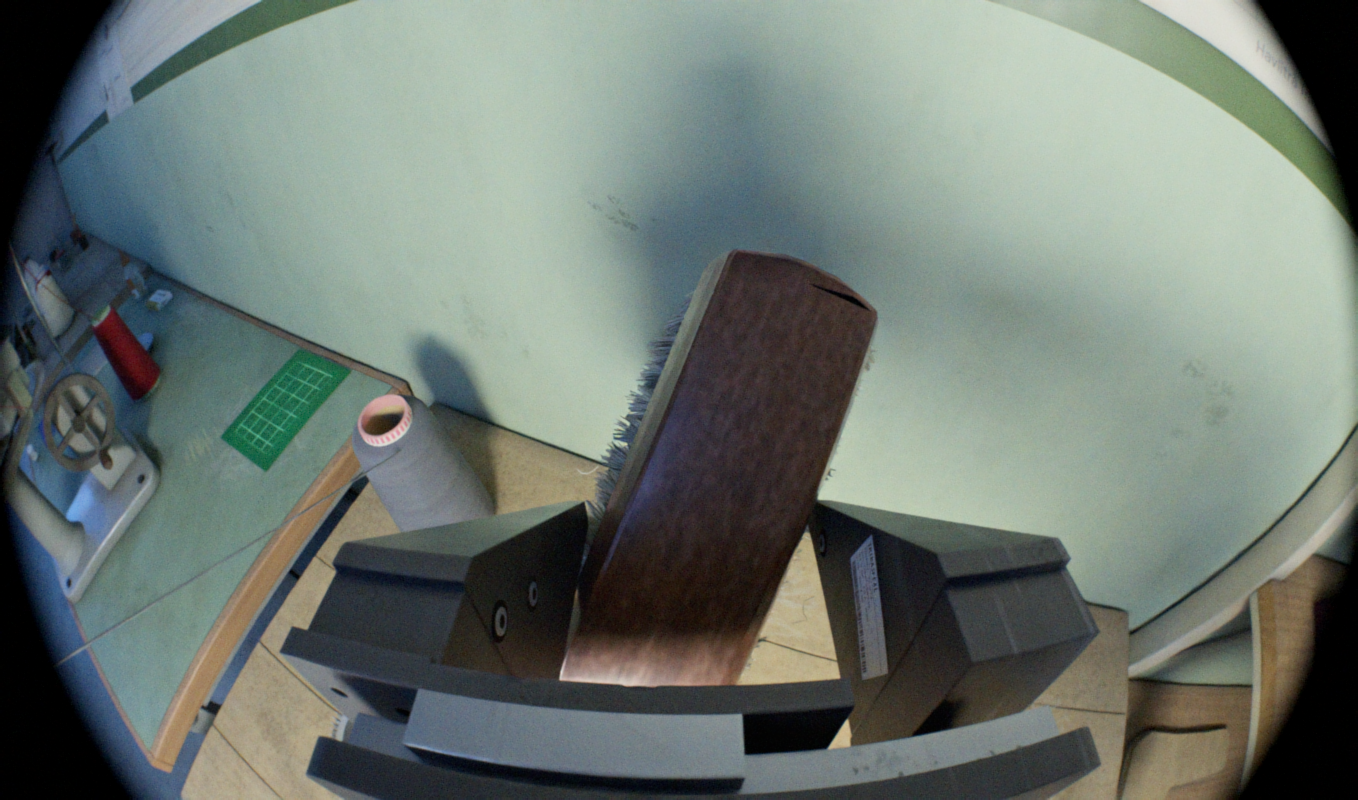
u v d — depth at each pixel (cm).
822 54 21.7
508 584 9.0
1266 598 23.1
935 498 40.9
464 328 48.8
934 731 7.4
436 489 40.3
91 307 76.5
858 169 25.3
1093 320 24.9
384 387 60.3
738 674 13.8
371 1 26.1
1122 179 19.0
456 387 57.7
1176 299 21.2
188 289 79.4
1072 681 36.9
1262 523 26.2
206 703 36.3
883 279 29.3
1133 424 27.9
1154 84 15.0
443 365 55.4
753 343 14.6
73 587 31.6
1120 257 21.7
